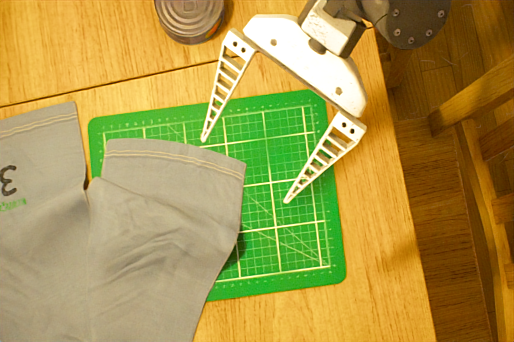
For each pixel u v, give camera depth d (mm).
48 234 956
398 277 968
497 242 1139
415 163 1274
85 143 988
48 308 960
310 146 986
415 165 1273
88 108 993
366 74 999
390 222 977
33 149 984
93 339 937
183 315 958
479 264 1707
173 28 967
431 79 1757
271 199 977
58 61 1000
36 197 969
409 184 1269
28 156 983
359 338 959
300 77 705
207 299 962
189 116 990
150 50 1002
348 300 965
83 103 994
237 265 967
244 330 960
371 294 966
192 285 962
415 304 964
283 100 993
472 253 1256
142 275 957
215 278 963
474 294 1248
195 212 956
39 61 1000
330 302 964
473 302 1247
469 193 1725
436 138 1279
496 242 1139
